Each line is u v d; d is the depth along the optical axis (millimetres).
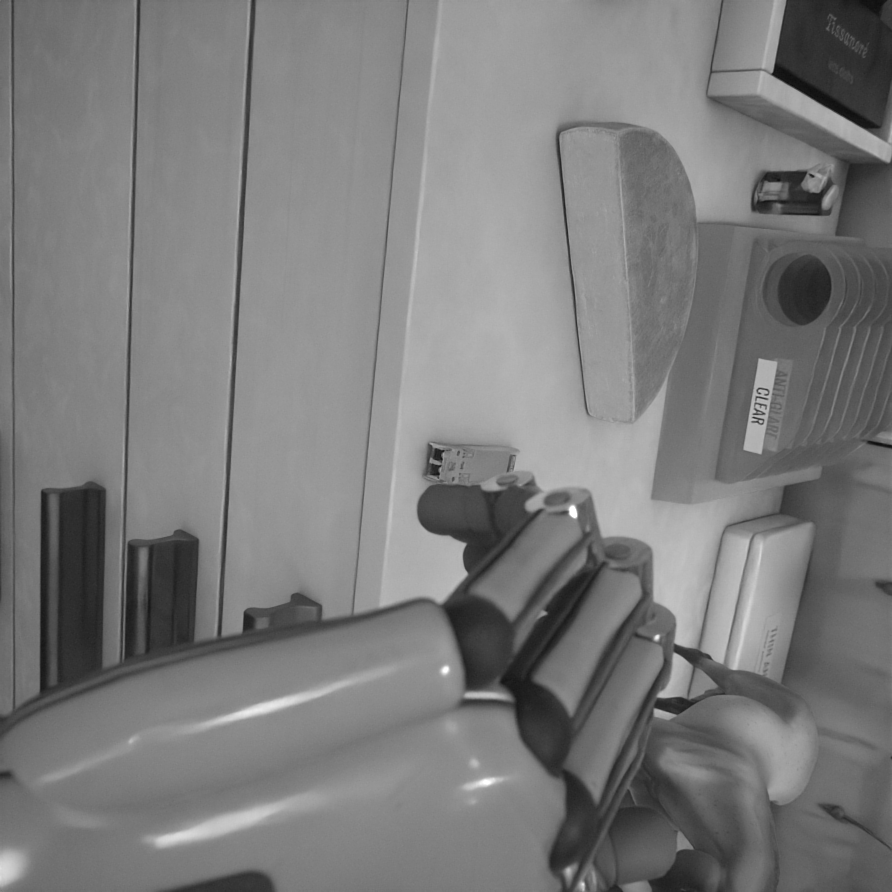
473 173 340
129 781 134
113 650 528
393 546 356
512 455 390
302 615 385
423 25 314
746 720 404
